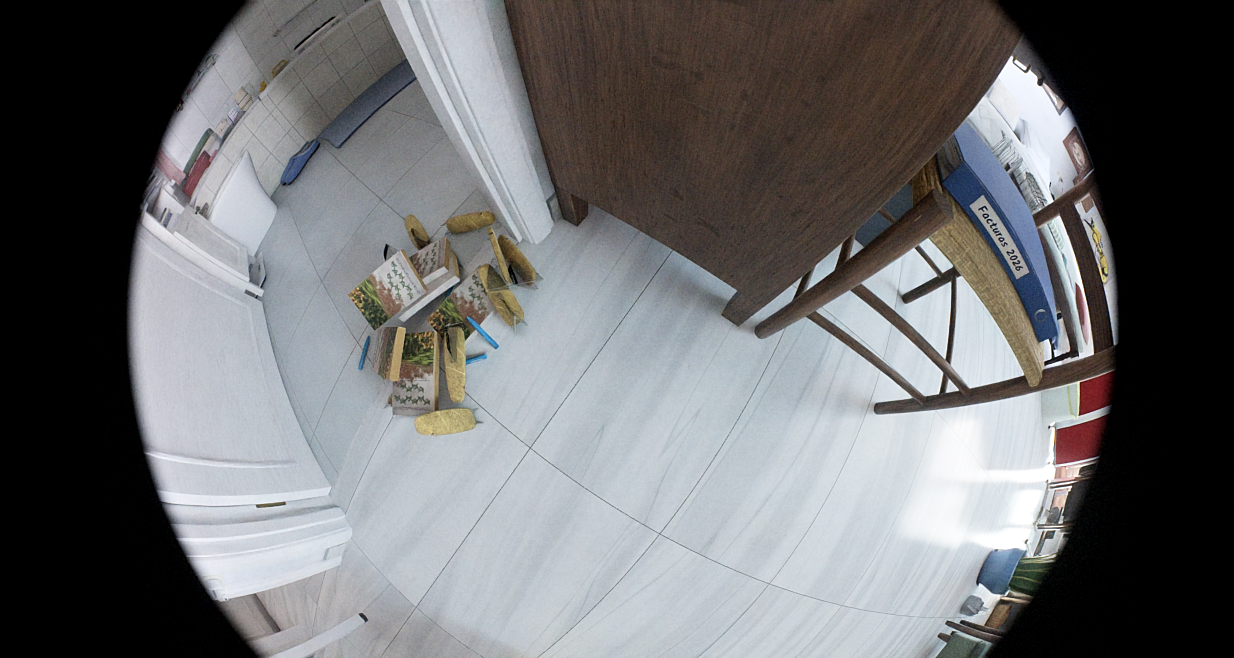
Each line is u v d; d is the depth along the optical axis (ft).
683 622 1.368
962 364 1.838
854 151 0.580
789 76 0.527
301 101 2.179
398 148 2.573
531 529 1.588
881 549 1.410
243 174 1.446
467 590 1.408
